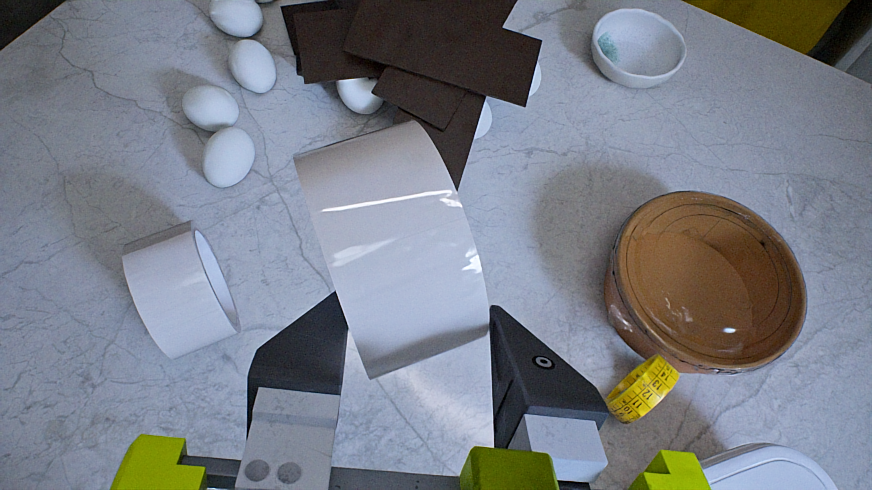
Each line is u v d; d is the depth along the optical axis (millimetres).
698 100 589
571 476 159
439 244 182
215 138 482
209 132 535
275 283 472
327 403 153
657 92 590
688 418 443
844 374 466
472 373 448
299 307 464
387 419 429
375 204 181
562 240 506
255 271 476
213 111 501
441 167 187
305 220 500
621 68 560
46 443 407
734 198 537
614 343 466
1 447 404
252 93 558
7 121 527
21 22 1775
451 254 183
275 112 550
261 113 548
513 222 511
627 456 427
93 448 408
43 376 428
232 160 480
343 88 516
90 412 418
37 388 423
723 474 360
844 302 495
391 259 179
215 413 423
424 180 185
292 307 464
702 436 437
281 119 546
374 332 184
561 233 509
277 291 469
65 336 442
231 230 491
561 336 466
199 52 578
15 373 427
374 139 201
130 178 508
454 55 501
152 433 415
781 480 360
